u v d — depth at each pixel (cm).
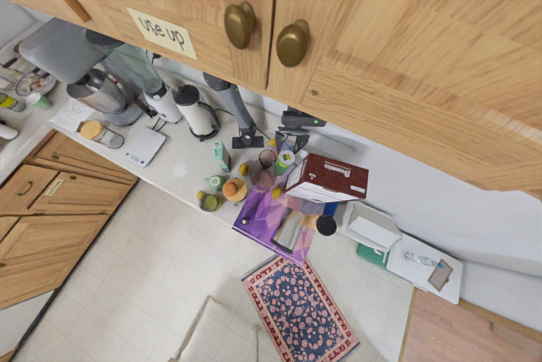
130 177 141.7
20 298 99.0
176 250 140.9
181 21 15.2
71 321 124.9
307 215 57.4
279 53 11.5
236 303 129.0
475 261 99.8
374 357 117.6
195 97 51.3
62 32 43.9
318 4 9.5
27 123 74.7
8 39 77.9
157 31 17.9
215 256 139.4
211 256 139.4
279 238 49.4
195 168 67.2
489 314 84.4
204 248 141.4
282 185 64.7
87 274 135.1
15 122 75.0
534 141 10.1
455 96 10.6
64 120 74.4
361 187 35.7
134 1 15.5
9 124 74.7
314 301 128.5
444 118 11.8
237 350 119.7
